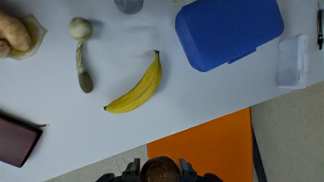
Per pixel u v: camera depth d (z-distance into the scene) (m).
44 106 0.403
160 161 0.220
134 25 0.421
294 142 0.888
